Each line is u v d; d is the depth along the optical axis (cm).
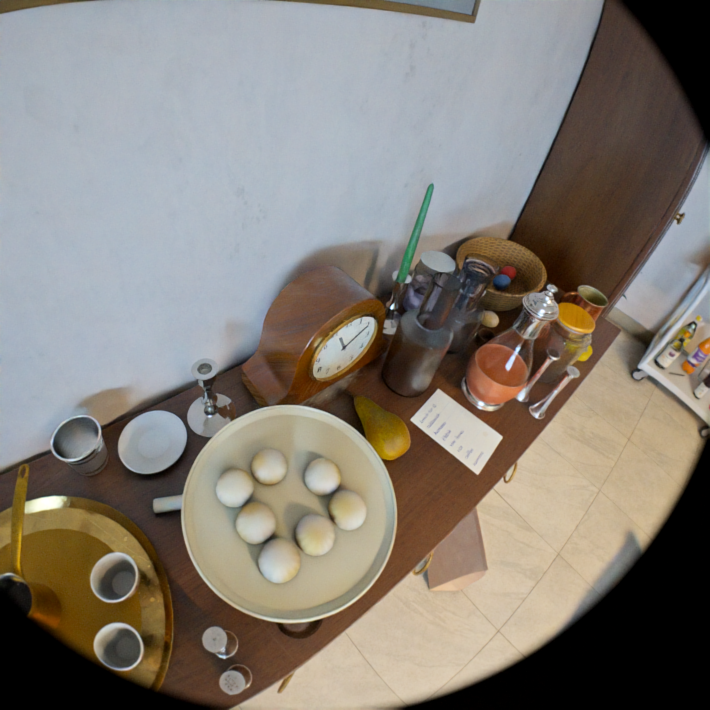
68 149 37.3
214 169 49.4
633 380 192.0
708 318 179.6
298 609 38.0
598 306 86.7
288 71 47.3
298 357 59.4
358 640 102.8
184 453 61.4
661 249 194.7
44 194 38.3
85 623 40.7
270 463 48.7
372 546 43.8
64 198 39.9
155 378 66.1
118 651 38.4
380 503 48.0
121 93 37.3
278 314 62.9
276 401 64.0
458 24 59.3
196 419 65.5
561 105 101.1
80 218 42.4
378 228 80.8
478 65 68.8
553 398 68.9
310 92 51.1
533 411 72.2
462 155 84.1
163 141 43.2
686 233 180.0
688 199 173.6
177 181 47.2
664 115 81.5
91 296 49.1
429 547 53.1
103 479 56.4
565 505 138.4
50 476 55.5
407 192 79.4
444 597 113.2
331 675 94.5
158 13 34.7
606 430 166.5
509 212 122.3
